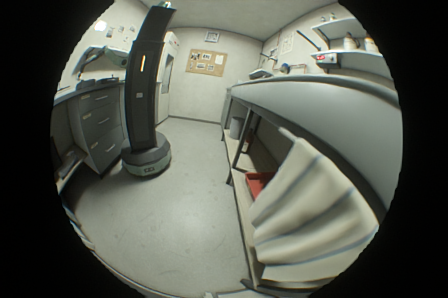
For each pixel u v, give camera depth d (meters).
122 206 0.375
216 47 1.628
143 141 0.667
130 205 0.426
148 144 0.712
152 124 0.675
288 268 0.054
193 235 0.442
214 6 0.628
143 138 0.657
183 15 0.795
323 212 0.075
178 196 0.688
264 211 0.214
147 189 0.625
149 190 0.626
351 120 0.081
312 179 0.123
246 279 0.166
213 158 1.267
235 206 0.731
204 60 1.745
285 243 0.113
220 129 2.214
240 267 0.267
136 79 0.428
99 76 0.360
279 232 0.139
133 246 0.177
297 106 0.232
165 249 0.282
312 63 0.570
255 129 1.703
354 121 0.075
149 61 0.425
